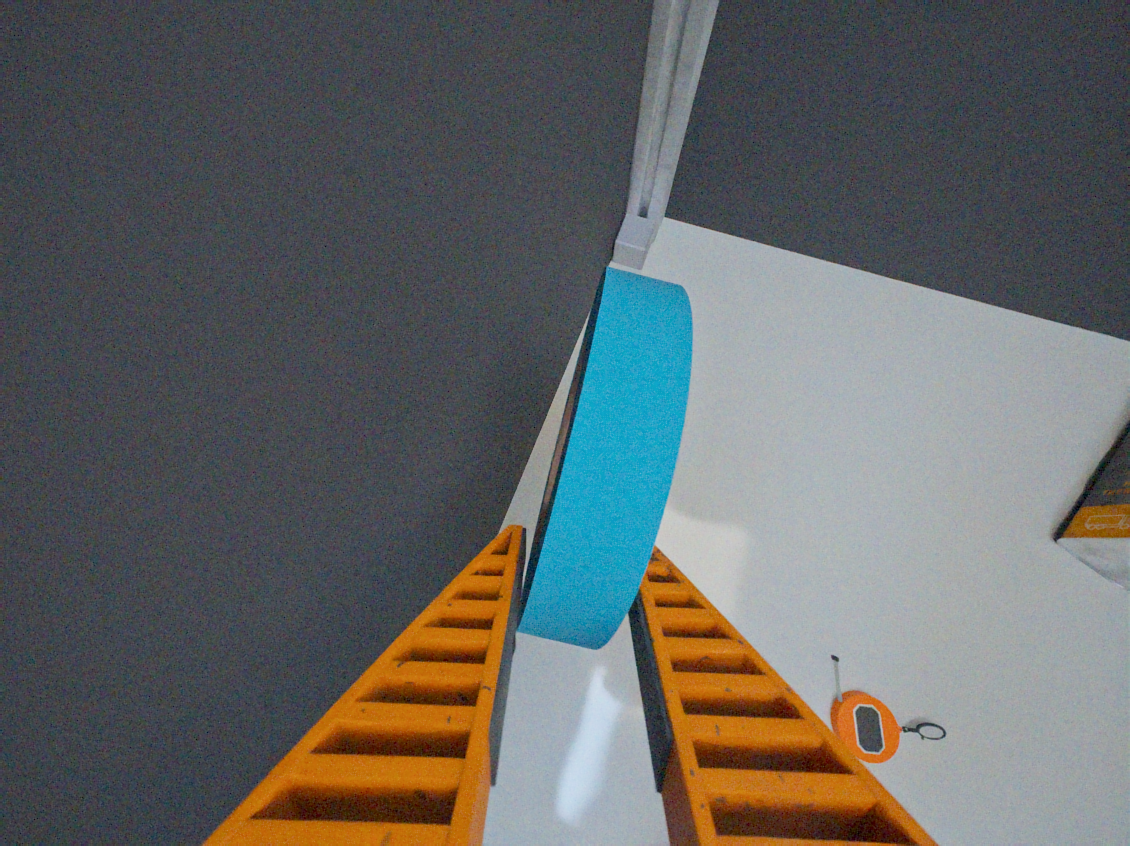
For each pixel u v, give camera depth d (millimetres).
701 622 95
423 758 66
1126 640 355
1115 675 349
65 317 59
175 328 72
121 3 54
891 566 379
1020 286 412
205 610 99
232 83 68
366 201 103
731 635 91
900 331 441
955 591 371
